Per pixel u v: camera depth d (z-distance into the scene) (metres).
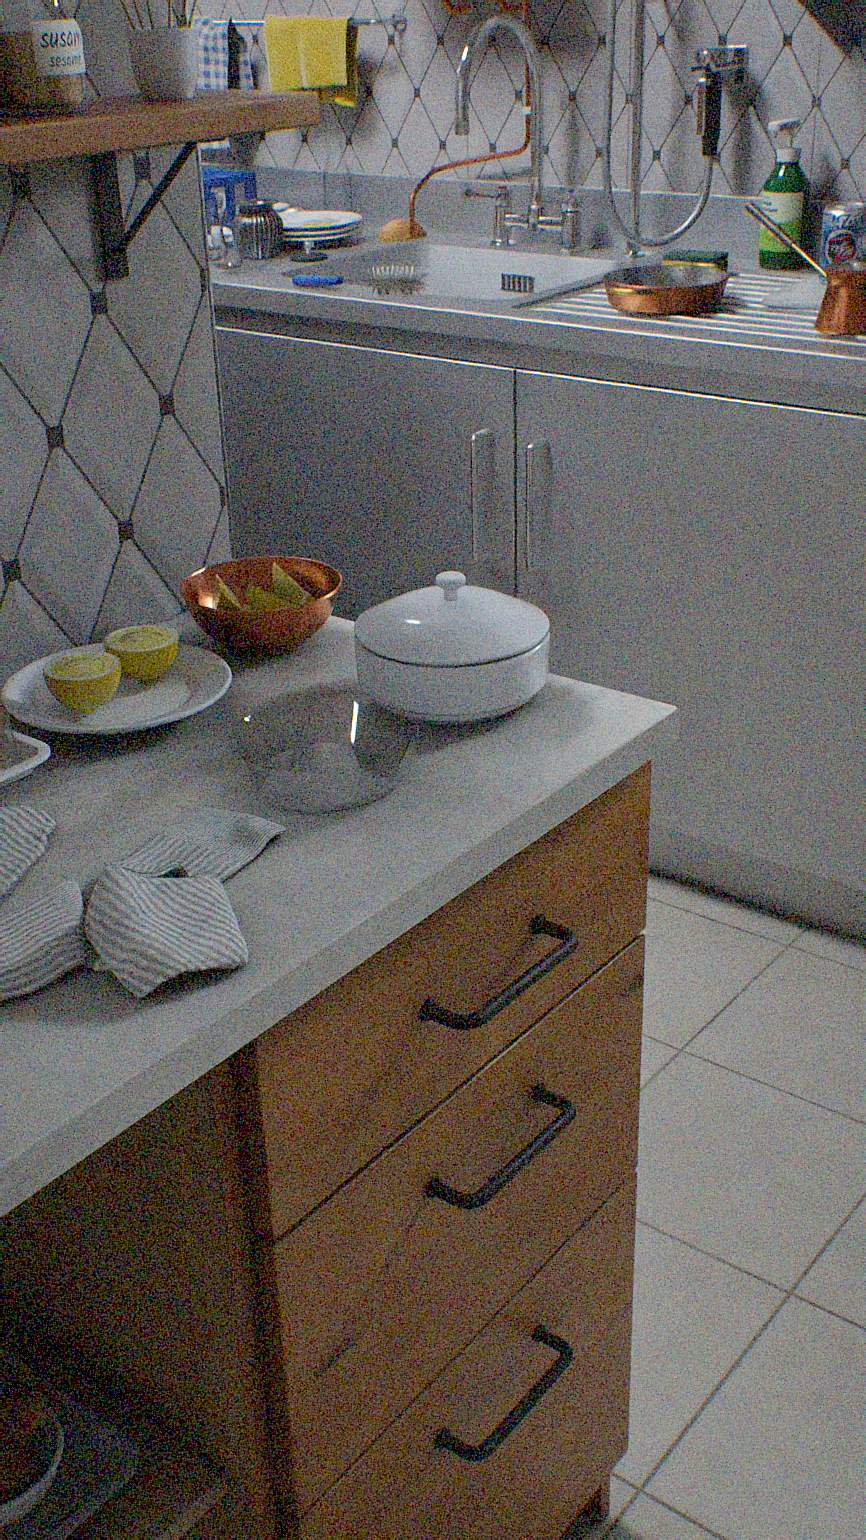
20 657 1.267
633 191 2.797
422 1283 1.145
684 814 2.557
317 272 2.881
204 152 3.472
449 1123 1.118
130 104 1.114
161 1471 1.086
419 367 2.552
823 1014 2.343
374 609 1.208
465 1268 1.191
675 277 2.527
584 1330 1.393
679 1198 2.005
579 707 1.195
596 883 1.202
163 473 1.338
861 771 2.331
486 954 1.100
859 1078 2.208
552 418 2.433
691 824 2.556
